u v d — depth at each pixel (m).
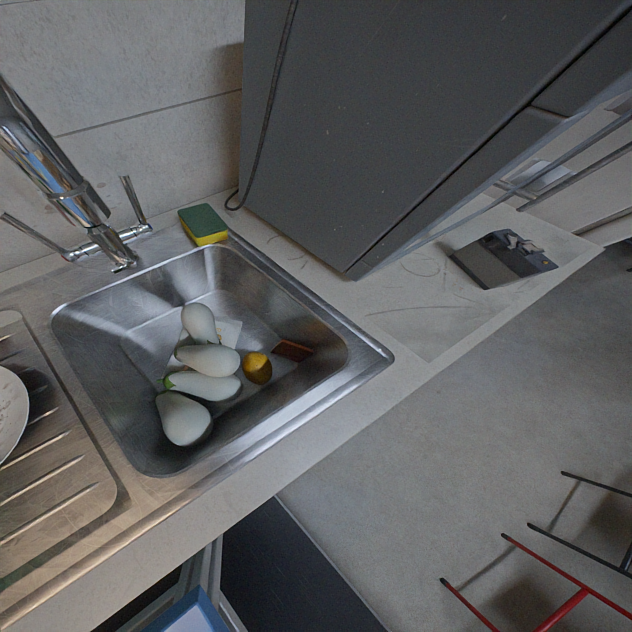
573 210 0.361
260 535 0.691
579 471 0.946
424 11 0.122
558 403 1.066
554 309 1.291
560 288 1.354
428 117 0.149
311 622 0.611
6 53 0.177
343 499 0.908
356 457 0.972
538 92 0.116
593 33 0.096
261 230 0.375
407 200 0.192
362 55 0.152
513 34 0.109
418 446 0.990
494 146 0.137
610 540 0.849
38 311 0.306
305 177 0.252
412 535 0.858
